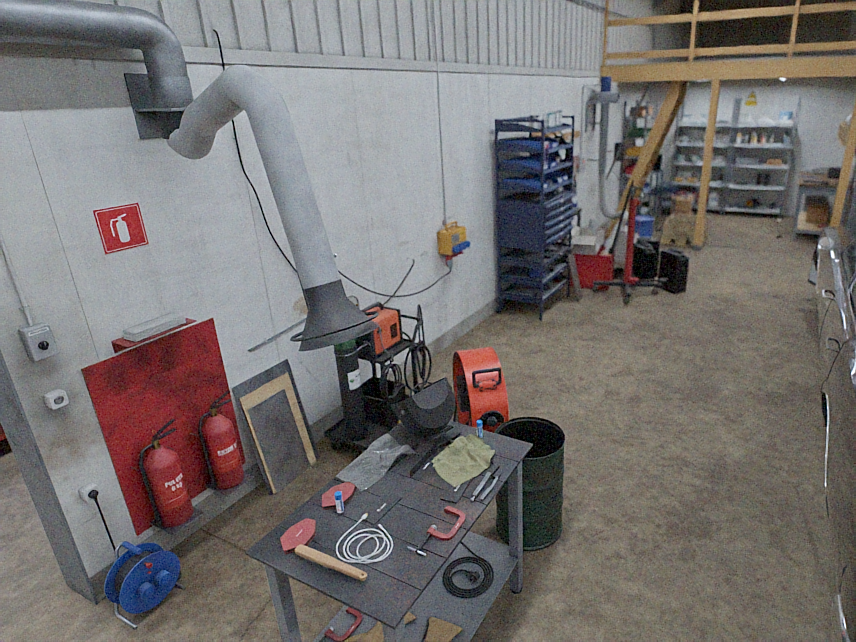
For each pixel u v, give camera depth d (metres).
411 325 4.729
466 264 5.417
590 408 4.254
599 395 4.432
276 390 3.439
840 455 2.446
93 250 2.438
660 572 2.803
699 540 2.996
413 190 4.465
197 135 2.352
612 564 2.855
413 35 4.193
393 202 4.260
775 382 4.573
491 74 5.296
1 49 2.050
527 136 6.214
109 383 2.570
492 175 5.618
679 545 2.966
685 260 6.446
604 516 3.177
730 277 7.100
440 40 4.516
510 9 5.471
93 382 2.507
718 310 6.064
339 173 3.702
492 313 6.103
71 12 2.041
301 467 3.580
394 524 2.004
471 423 3.294
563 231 5.949
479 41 5.016
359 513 2.059
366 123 3.862
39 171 2.220
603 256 6.581
